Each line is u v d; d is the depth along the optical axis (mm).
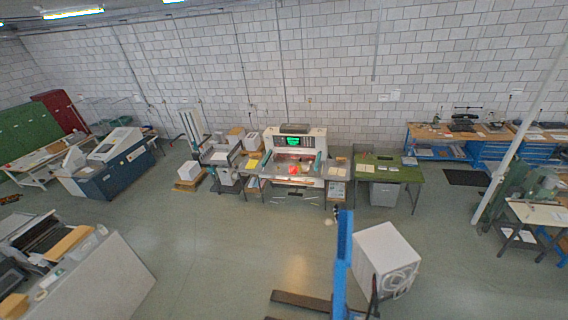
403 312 3138
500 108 5306
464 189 4931
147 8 5934
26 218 4184
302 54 5651
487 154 5210
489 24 4524
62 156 7214
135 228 4890
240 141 5363
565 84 4772
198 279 3809
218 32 5851
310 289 3506
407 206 4688
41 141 7728
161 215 5143
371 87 5721
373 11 4846
